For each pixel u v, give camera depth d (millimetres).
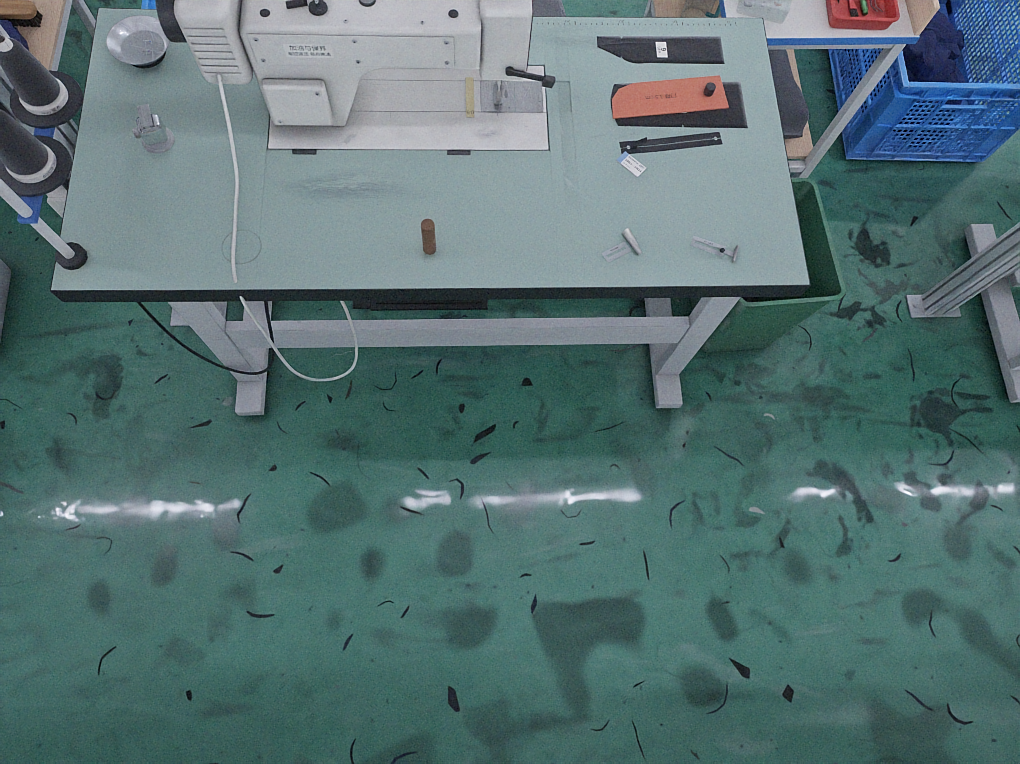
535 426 1910
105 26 1317
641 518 1846
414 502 1832
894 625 1792
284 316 1976
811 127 2255
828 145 1896
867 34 1549
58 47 2000
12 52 1010
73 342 1924
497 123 1292
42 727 1637
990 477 1924
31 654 1683
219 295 1182
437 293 1199
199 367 1919
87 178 1218
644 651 1745
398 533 1806
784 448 1923
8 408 1861
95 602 1722
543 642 1739
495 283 1192
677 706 1710
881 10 1560
